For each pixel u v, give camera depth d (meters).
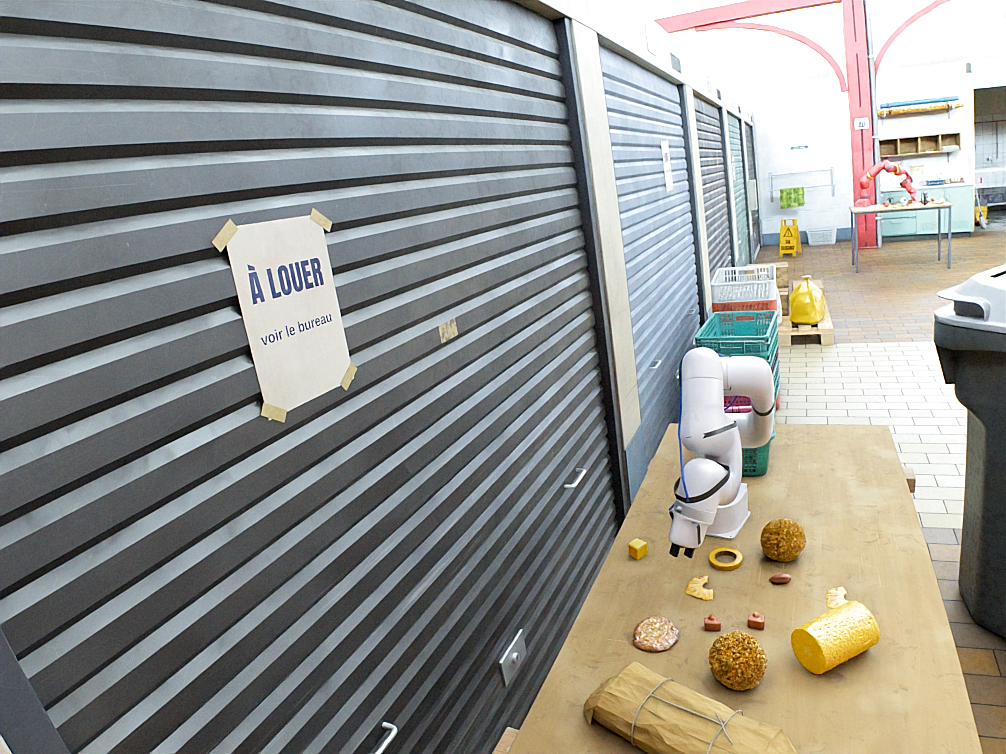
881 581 1.132
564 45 2.037
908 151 9.338
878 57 8.274
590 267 2.258
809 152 10.034
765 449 1.592
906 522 1.297
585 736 0.921
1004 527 1.655
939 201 6.864
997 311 1.526
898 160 9.457
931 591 1.072
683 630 1.118
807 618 1.082
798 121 9.950
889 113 9.022
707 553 1.339
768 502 1.494
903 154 9.157
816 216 10.314
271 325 0.930
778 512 1.443
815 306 4.978
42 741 0.563
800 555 1.267
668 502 1.582
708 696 0.955
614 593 1.262
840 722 0.849
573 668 1.072
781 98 9.948
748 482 1.607
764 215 10.694
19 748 0.541
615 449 2.452
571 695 1.010
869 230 9.025
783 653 1.012
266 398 0.919
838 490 1.483
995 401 1.597
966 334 1.589
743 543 1.350
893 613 1.042
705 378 1.122
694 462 1.096
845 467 1.585
